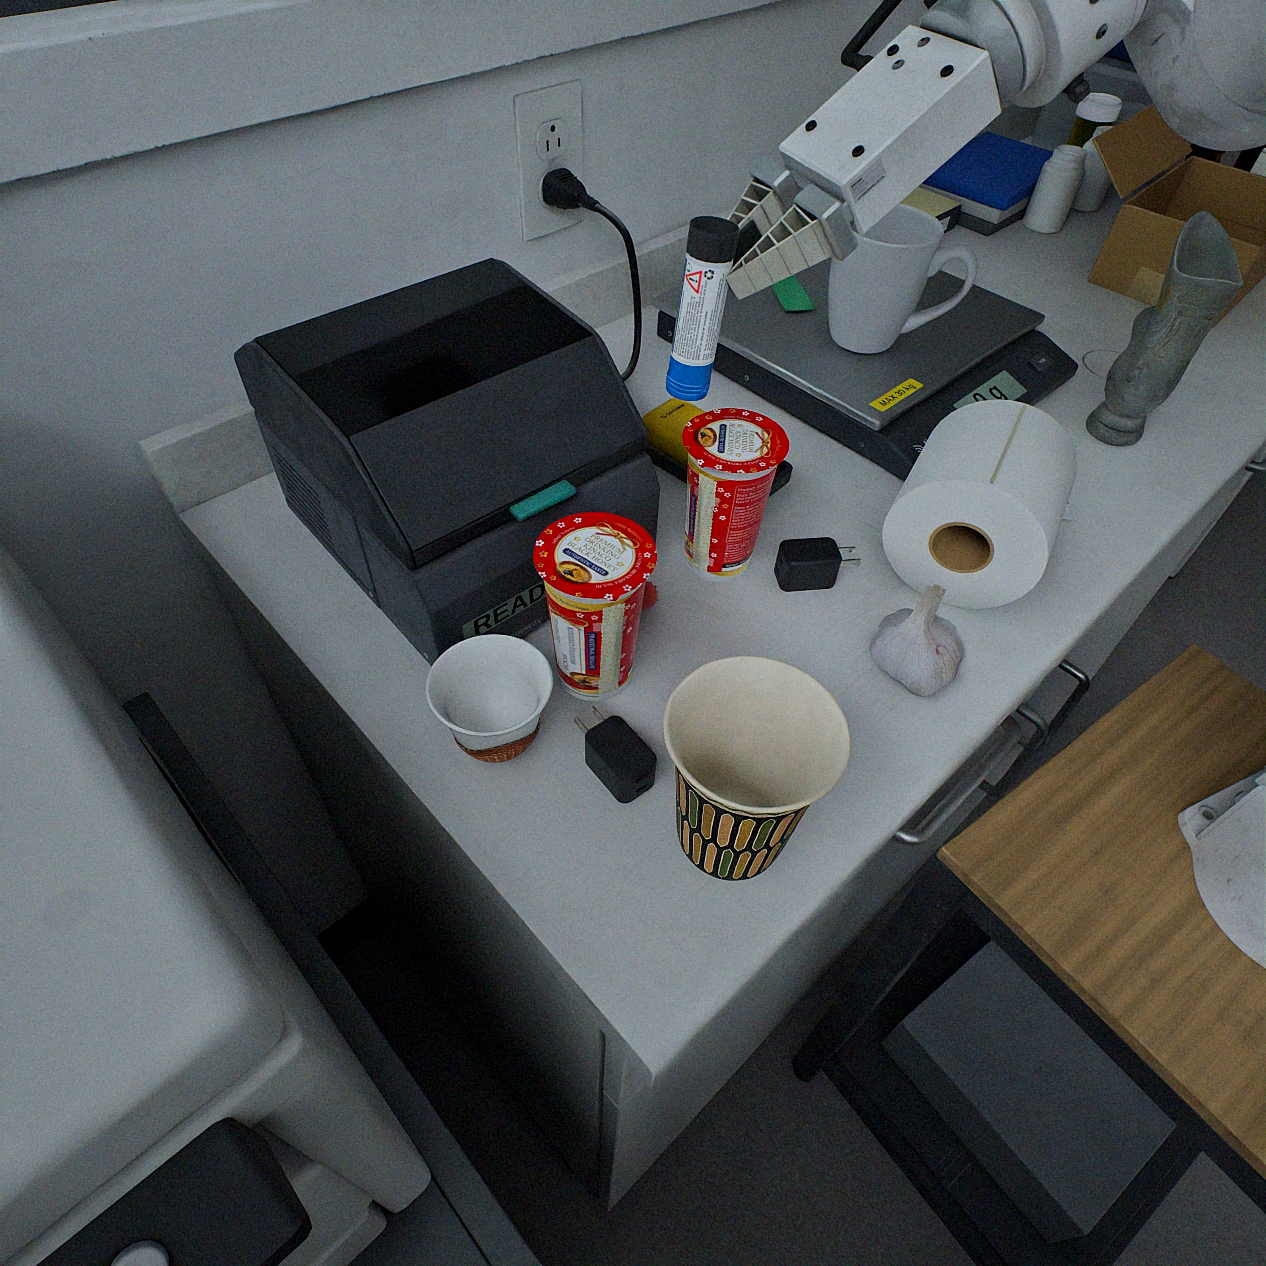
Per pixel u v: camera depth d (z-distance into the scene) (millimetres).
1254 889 617
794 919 451
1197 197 987
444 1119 1151
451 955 826
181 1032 230
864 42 462
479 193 692
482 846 472
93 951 242
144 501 647
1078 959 622
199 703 803
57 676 310
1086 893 656
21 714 294
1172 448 739
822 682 556
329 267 640
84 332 551
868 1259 1065
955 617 598
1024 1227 968
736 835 408
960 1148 1018
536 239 760
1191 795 717
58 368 553
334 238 630
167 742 707
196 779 685
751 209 453
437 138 640
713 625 586
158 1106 233
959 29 397
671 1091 717
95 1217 246
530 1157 1125
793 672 424
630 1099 573
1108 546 652
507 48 625
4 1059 223
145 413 609
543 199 728
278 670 703
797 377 710
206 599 739
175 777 685
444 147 648
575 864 466
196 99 509
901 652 529
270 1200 267
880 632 543
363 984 1265
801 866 470
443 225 687
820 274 832
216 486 651
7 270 503
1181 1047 584
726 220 434
